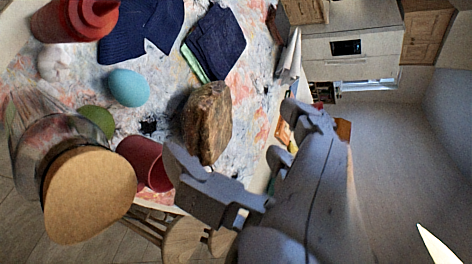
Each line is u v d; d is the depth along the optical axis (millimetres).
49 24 204
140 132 396
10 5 261
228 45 573
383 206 2576
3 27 251
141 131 398
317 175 85
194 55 502
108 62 355
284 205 76
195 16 549
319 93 3799
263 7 858
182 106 485
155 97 434
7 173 783
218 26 549
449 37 1577
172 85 470
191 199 106
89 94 336
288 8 2398
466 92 2041
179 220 773
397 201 2556
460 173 2530
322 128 133
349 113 3853
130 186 130
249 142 693
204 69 513
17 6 269
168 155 144
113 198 118
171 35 475
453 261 1630
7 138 153
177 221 766
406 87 2962
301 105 180
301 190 80
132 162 312
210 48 516
